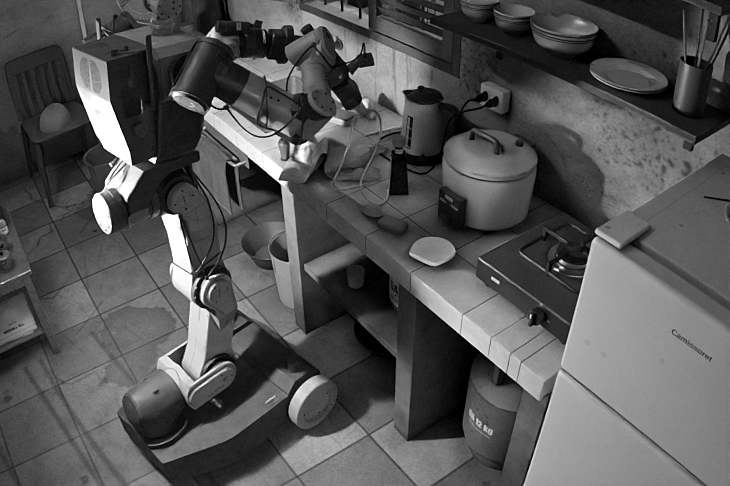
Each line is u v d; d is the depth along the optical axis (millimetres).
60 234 3287
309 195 2054
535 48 1588
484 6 1680
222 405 2185
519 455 1682
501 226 1801
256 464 2191
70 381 2489
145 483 2123
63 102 3748
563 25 1590
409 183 2059
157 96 1465
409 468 2164
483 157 1723
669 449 1104
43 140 3301
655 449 1142
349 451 2228
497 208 1759
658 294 1014
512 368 1499
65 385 2471
